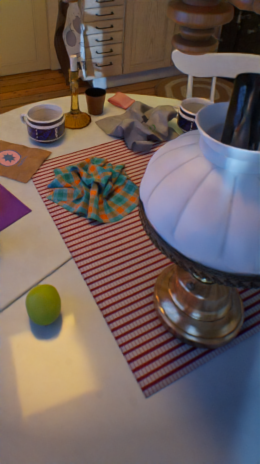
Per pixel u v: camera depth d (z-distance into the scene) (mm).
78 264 797
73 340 662
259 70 1342
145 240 850
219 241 450
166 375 609
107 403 579
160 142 1185
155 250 826
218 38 3296
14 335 672
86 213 918
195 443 534
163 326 679
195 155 507
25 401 583
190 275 648
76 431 549
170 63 3236
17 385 603
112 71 3063
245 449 527
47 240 857
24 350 649
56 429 552
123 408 573
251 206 444
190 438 539
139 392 591
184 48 620
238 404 574
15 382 607
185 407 572
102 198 947
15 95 3101
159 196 506
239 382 600
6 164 1099
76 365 627
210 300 621
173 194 489
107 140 1204
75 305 719
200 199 465
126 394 589
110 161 1106
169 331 666
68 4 2858
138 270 782
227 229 448
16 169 1067
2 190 1004
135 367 620
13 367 626
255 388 592
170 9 603
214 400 579
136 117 1264
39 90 3173
